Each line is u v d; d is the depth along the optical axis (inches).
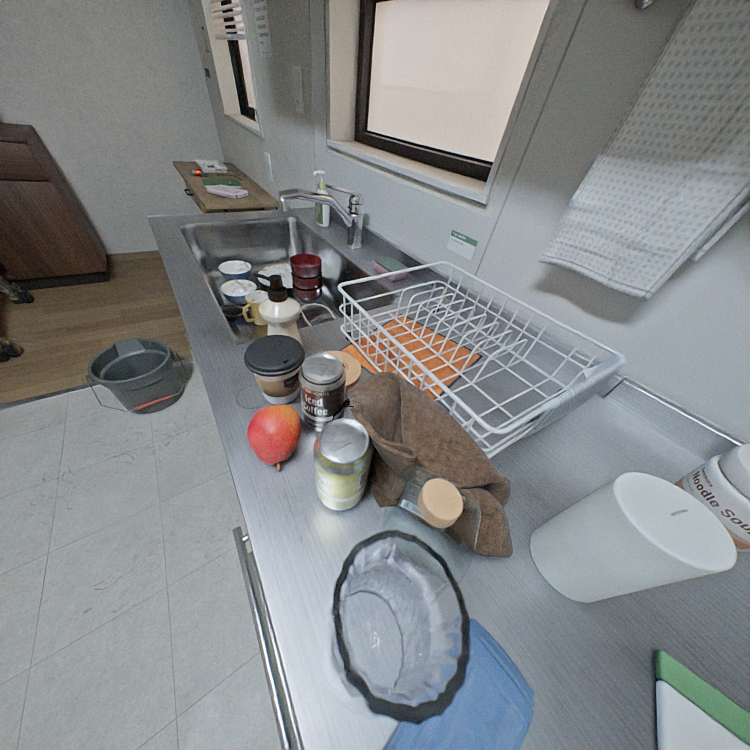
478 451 13.45
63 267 81.72
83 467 48.84
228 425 17.63
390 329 26.21
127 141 85.25
